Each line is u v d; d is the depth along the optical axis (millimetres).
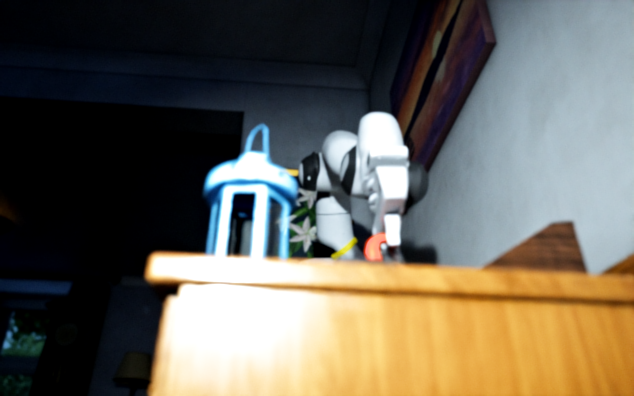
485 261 1080
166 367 461
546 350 475
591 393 457
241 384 440
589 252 719
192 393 433
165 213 4339
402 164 833
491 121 1088
